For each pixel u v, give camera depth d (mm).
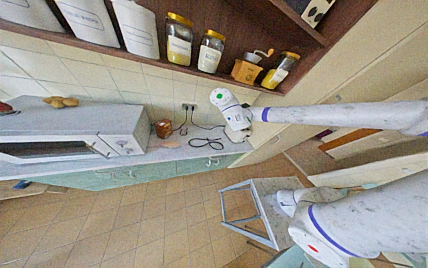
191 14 400
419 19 305
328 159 2765
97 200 941
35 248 684
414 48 355
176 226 951
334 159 2795
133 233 849
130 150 517
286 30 441
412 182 199
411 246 201
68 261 681
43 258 666
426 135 226
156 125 632
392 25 343
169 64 379
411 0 314
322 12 402
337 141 2762
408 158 1099
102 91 572
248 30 485
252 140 984
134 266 733
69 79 493
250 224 1123
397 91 633
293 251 522
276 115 424
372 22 376
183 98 741
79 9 260
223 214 1033
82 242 750
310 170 2170
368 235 242
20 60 407
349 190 1421
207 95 770
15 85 464
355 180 1438
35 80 467
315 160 2540
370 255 265
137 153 583
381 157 2161
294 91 627
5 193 695
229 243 960
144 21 298
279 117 419
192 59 529
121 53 311
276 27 446
